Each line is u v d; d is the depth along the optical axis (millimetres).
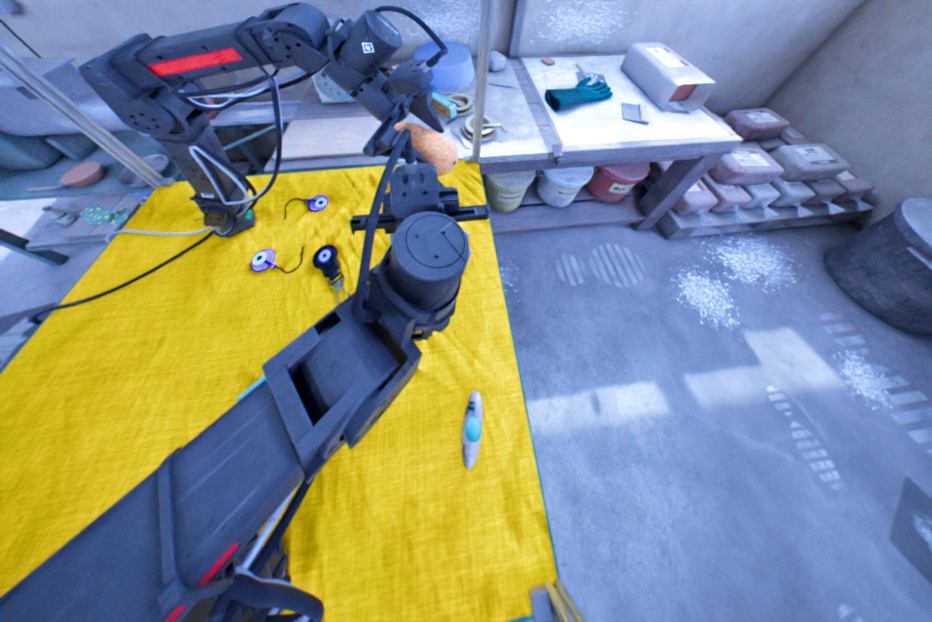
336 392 176
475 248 612
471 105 1155
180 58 340
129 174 1082
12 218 1563
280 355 183
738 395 1095
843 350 1208
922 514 897
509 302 1314
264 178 736
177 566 121
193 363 460
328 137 1015
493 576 327
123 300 524
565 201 1481
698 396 1090
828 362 1177
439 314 217
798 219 1650
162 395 431
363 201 692
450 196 341
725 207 1484
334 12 1322
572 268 1434
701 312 1302
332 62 347
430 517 356
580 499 903
